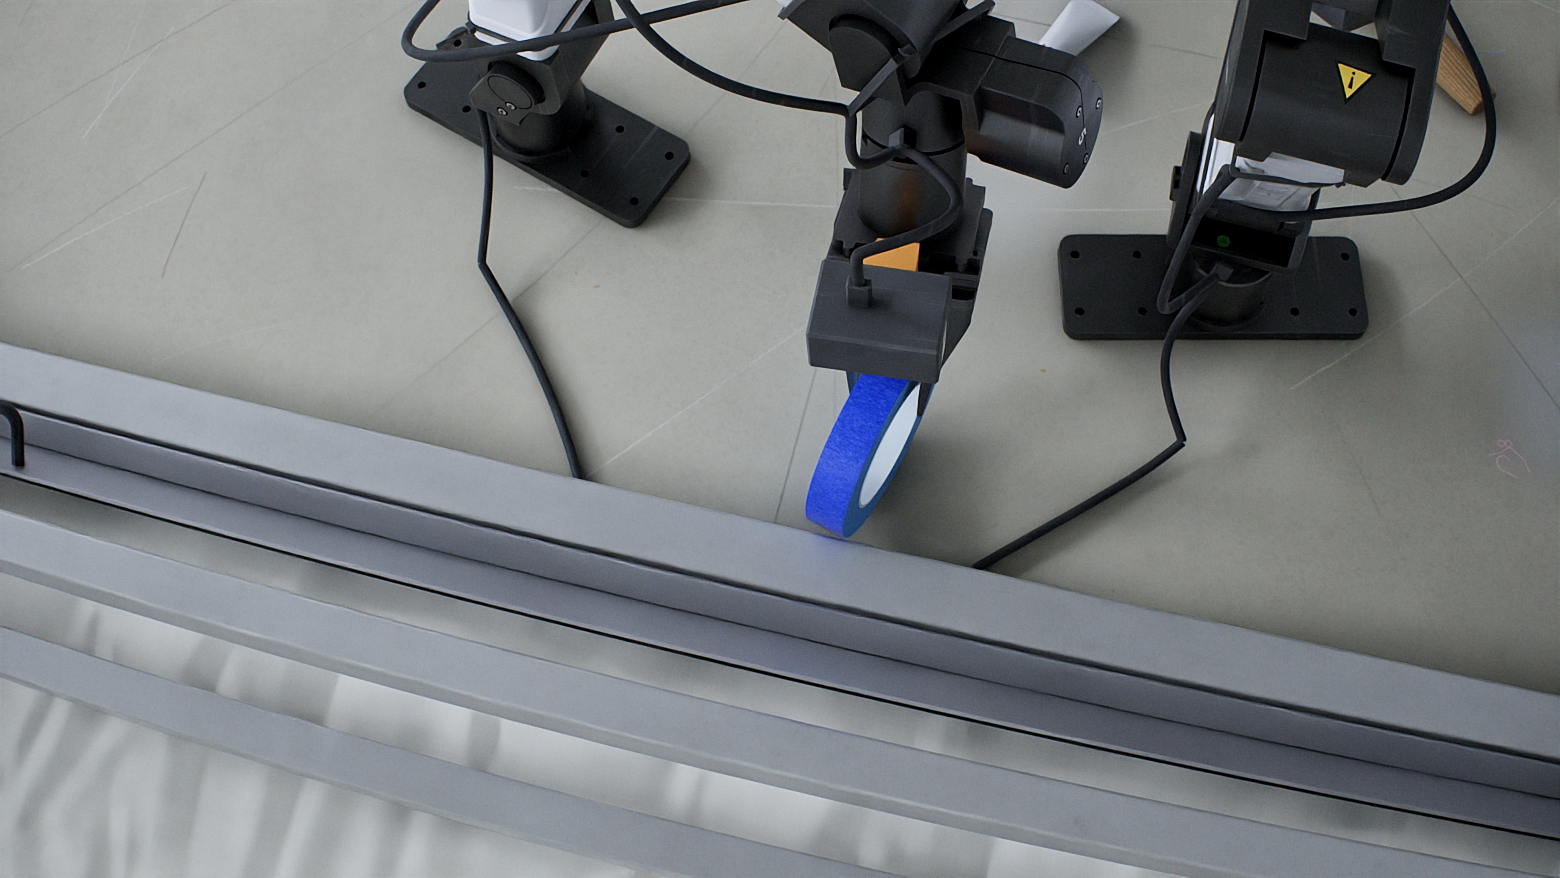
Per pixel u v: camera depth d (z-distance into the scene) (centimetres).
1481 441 108.7
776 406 110.9
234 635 94.7
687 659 104.9
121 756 103.7
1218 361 111.2
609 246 115.3
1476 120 117.4
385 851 101.4
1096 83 87.9
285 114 120.1
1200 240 105.4
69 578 94.9
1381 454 108.6
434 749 103.6
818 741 90.6
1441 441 108.8
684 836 98.4
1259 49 73.9
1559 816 96.4
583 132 117.3
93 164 119.4
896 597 102.7
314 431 107.5
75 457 109.1
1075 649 101.3
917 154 89.7
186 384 112.8
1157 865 89.6
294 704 104.7
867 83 86.6
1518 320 111.7
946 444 109.7
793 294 113.6
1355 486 107.9
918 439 109.8
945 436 109.9
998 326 112.4
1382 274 113.1
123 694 102.1
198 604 94.1
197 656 106.0
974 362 111.6
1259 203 94.9
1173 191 103.1
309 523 106.6
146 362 113.5
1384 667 100.1
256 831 101.9
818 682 99.7
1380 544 106.4
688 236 115.4
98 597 96.5
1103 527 107.4
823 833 101.2
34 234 117.5
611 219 115.8
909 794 89.5
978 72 86.3
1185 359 111.3
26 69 122.9
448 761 100.5
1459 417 109.3
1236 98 74.7
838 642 103.2
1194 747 98.7
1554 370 110.3
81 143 120.1
